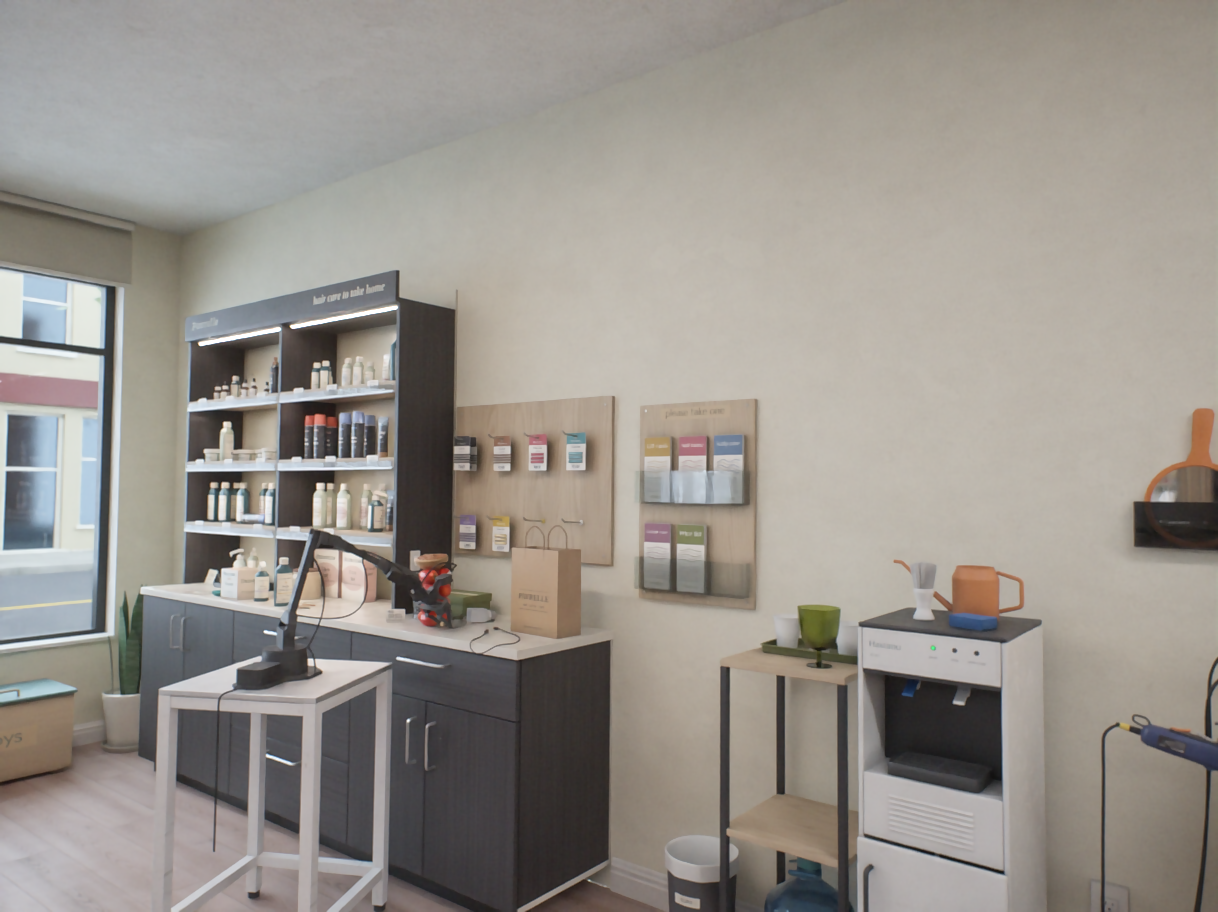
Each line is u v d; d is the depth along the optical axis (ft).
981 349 7.368
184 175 13.035
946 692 6.615
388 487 12.142
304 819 7.651
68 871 9.949
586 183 10.138
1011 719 6.005
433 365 11.098
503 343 10.894
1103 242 6.839
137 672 14.523
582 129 10.203
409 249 12.092
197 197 14.024
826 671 6.960
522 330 10.697
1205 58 6.480
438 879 9.044
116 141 11.785
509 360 10.819
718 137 9.046
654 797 9.262
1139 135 6.718
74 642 14.603
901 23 7.894
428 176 11.892
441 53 9.273
